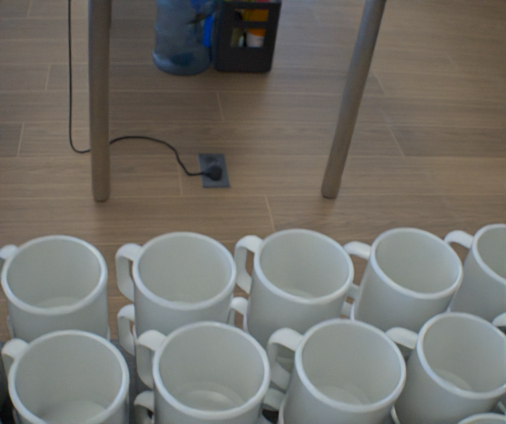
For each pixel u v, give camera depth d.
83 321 0.483
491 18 3.220
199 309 0.486
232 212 1.932
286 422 0.493
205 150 2.127
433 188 2.131
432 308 0.529
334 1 3.088
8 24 2.592
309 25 2.864
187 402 0.507
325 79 2.541
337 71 2.598
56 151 2.037
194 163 2.073
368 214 1.998
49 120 2.149
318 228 1.927
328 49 2.723
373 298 0.547
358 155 2.208
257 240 0.554
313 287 0.587
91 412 0.489
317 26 2.867
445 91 2.600
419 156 2.250
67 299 0.558
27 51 2.451
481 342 0.514
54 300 0.556
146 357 0.493
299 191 2.036
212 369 0.505
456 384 0.546
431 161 2.238
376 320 0.553
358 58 1.713
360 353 0.507
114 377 0.464
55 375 0.475
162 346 0.454
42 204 1.860
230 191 1.998
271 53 2.454
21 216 1.815
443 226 2.001
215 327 0.474
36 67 2.375
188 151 2.113
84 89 2.302
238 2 2.292
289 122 2.298
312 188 2.054
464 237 0.589
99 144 1.759
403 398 0.504
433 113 2.465
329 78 2.550
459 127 2.419
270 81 2.480
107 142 1.772
